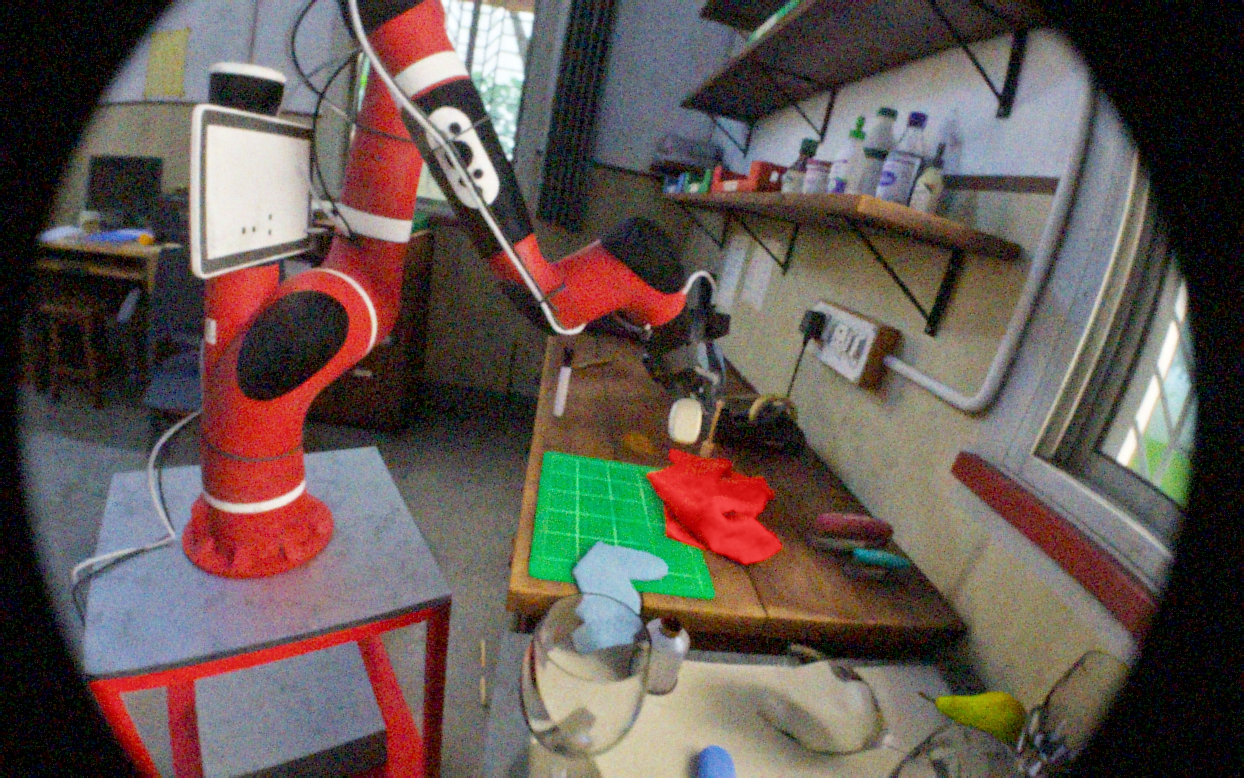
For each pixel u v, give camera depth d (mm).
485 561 1738
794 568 675
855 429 957
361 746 804
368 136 668
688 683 518
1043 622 517
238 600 597
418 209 2394
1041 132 597
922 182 745
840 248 1102
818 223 1082
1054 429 578
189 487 765
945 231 610
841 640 604
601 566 586
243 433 579
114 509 672
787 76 1190
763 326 1455
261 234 561
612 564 593
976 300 700
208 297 555
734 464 941
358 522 789
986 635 592
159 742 919
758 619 579
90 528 1406
